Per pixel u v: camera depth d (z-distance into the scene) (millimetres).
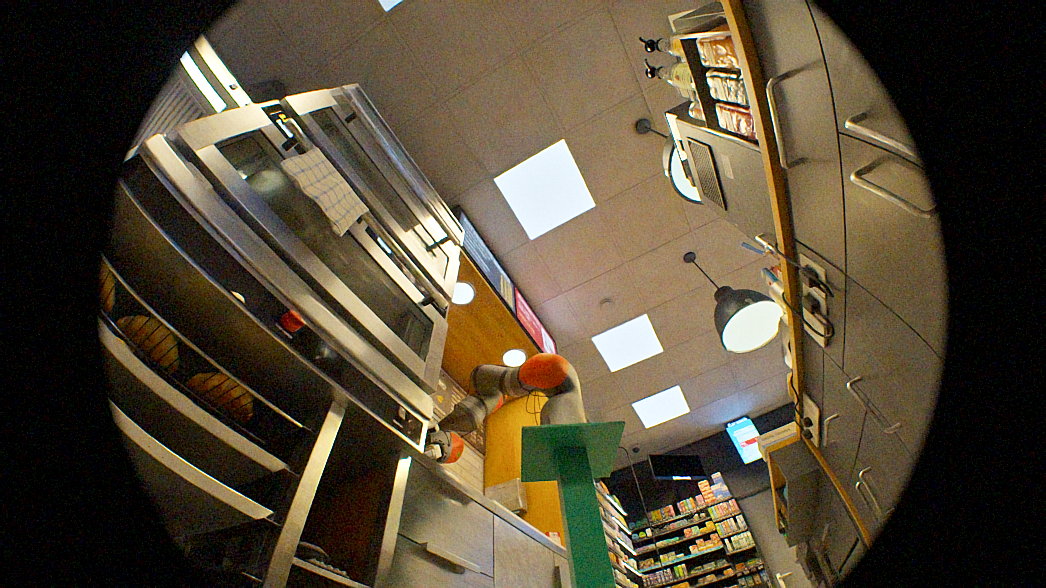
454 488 1178
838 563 1262
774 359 3940
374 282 1238
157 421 555
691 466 4311
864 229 525
